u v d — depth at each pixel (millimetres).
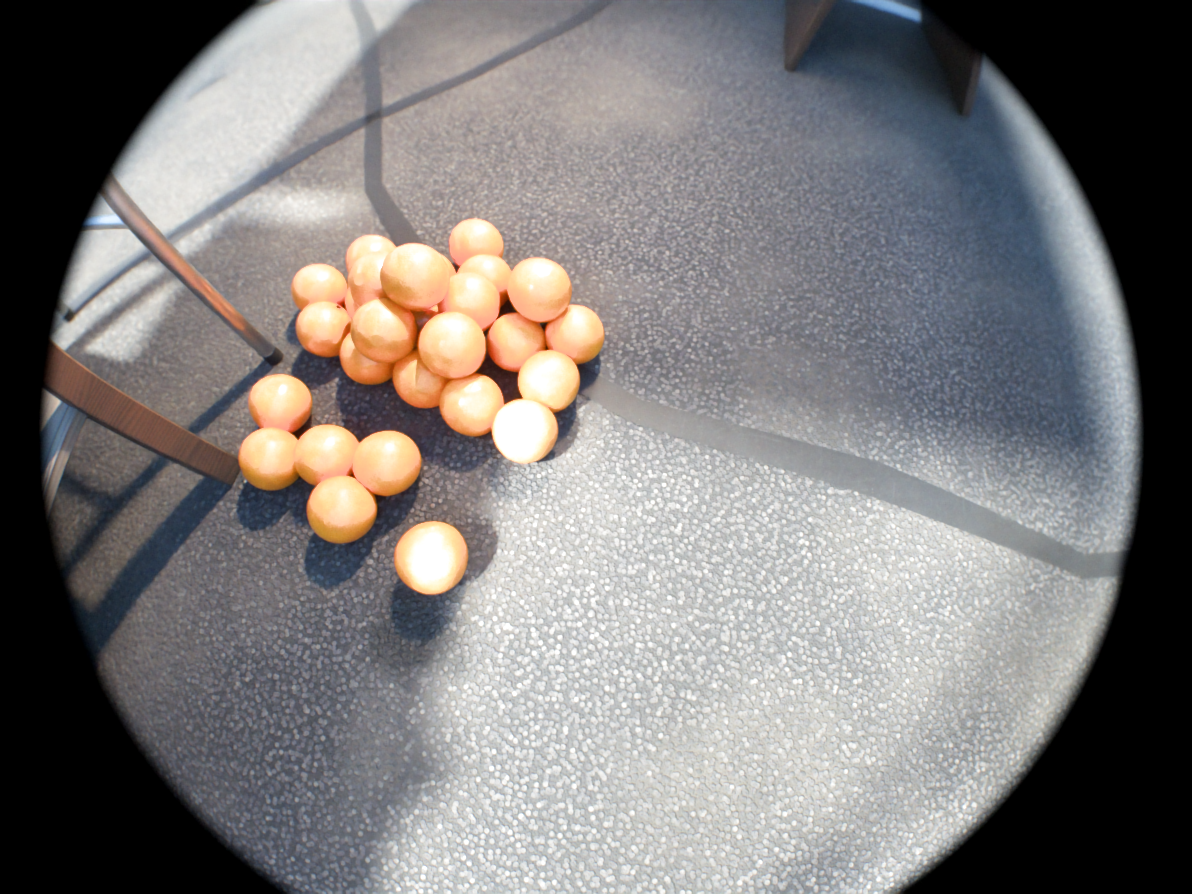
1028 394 586
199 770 428
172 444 456
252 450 495
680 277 663
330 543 526
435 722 456
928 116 824
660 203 719
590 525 531
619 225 702
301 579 511
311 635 488
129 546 524
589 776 436
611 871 402
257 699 461
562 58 889
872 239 690
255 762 436
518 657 480
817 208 715
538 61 886
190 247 716
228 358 626
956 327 628
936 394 587
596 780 434
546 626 491
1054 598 483
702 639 483
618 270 669
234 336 641
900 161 764
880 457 556
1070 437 561
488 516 536
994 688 451
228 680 468
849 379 597
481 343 517
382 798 427
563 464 559
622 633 487
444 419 540
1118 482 533
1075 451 553
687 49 899
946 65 877
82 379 342
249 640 485
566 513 536
